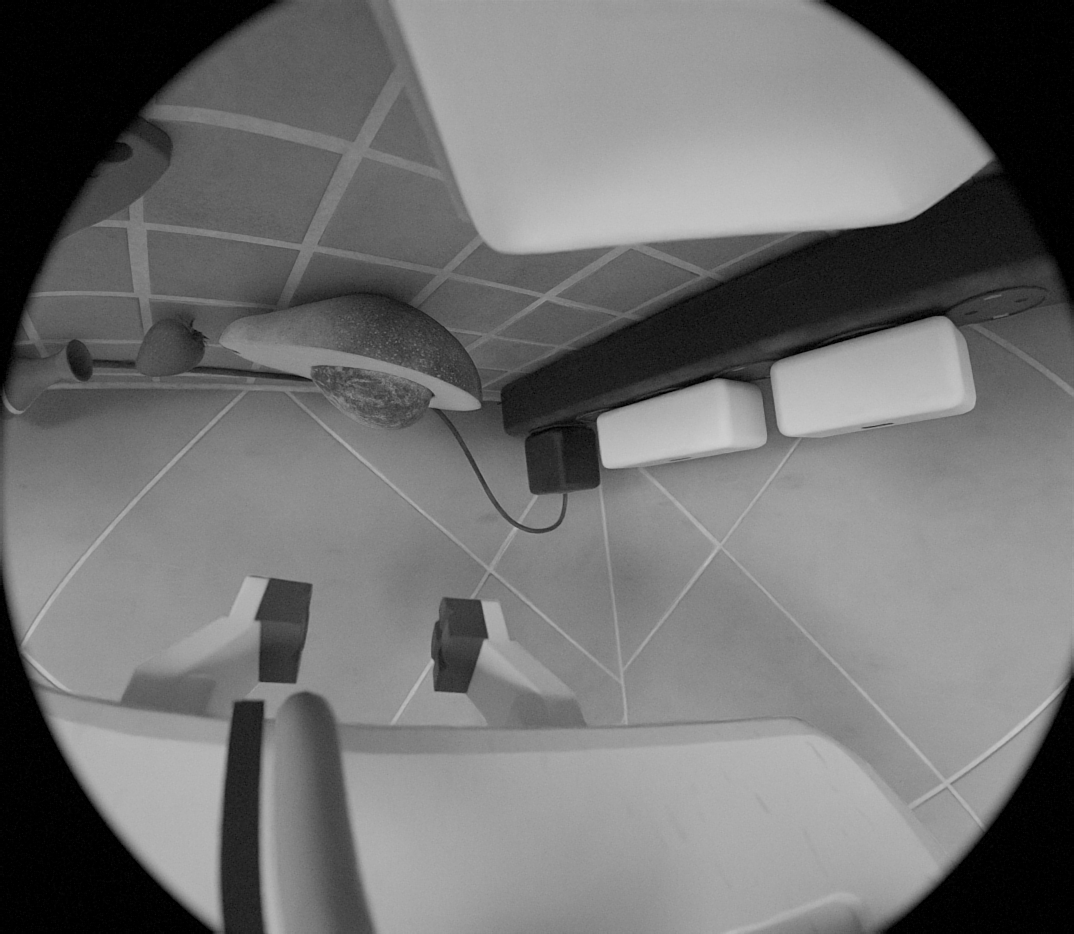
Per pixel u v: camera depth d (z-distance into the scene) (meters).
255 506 0.290
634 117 0.076
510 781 0.070
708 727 0.093
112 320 0.175
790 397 0.203
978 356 0.238
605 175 0.080
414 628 0.346
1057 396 0.208
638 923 0.055
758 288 0.204
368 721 0.318
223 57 0.077
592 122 0.076
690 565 0.402
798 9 0.059
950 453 0.254
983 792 0.235
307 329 0.171
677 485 0.407
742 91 0.074
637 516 0.444
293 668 0.101
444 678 0.113
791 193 0.081
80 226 0.105
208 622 0.266
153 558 0.252
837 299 0.178
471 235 0.163
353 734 0.069
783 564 0.339
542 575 0.424
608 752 0.080
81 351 0.186
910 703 0.275
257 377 0.269
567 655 0.432
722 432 0.230
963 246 0.142
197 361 0.190
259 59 0.081
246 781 0.054
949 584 0.257
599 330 0.275
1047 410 0.213
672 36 0.069
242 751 0.058
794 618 0.335
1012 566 0.231
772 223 0.084
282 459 0.302
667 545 0.419
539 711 0.094
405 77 0.058
